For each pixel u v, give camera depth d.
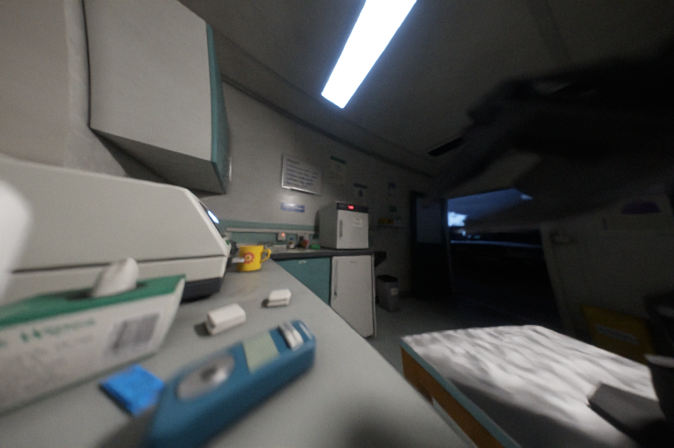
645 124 0.125
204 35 0.994
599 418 0.300
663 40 1.687
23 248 0.315
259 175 1.814
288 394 0.175
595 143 0.159
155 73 0.882
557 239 2.597
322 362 0.208
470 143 0.157
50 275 0.321
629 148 0.152
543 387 0.328
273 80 1.696
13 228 0.078
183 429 0.137
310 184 2.123
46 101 0.704
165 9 0.935
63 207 0.329
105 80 0.814
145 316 0.240
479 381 0.309
